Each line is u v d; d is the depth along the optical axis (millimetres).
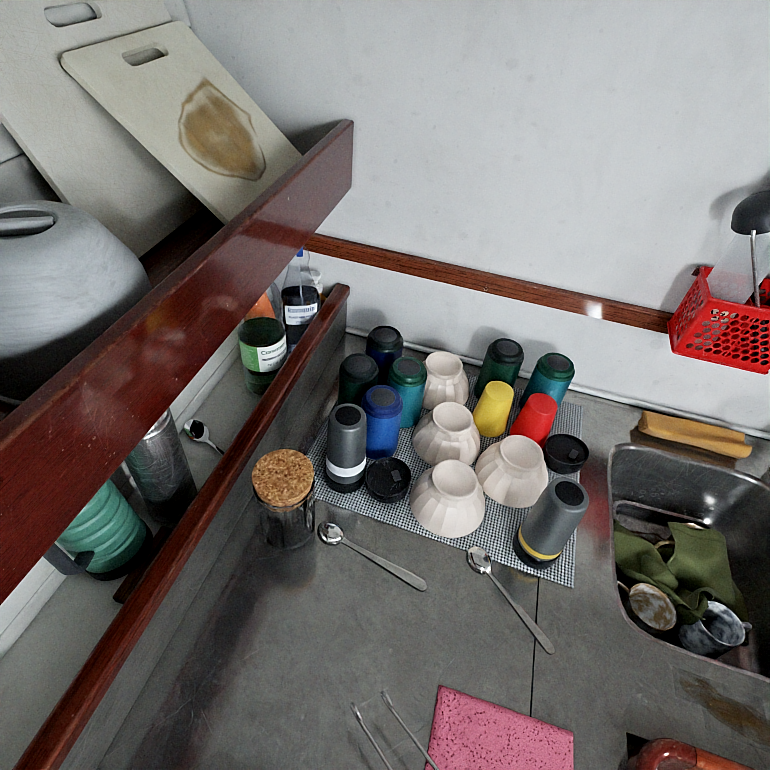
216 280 629
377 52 887
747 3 720
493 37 825
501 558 915
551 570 907
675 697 783
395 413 961
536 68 836
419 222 1077
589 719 751
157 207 804
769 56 750
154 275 748
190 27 950
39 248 491
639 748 715
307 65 934
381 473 976
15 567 436
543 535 839
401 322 1275
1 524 409
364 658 782
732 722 766
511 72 850
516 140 916
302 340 1081
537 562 889
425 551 915
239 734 703
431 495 926
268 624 806
